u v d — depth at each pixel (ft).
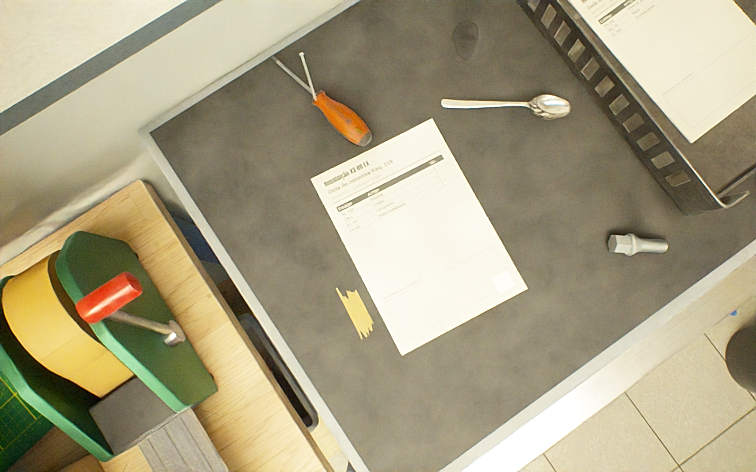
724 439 4.794
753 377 4.516
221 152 1.801
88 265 1.646
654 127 1.614
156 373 1.610
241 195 1.778
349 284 1.733
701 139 1.796
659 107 1.811
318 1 1.839
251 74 1.844
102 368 1.633
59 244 2.092
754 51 1.833
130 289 1.415
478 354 1.699
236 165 1.794
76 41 1.348
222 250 1.760
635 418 4.822
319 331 1.710
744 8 1.869
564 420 1.704
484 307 1.719
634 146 1.776
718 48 1.835
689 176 1.609
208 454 1.751
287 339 1.706
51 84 1.425
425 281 1.731
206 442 1.757
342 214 1.766
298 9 1.809
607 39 1.841
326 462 2.036
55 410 1.528
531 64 1.851
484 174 1.790
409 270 1.737
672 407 4.837
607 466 4.758
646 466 4.758
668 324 1.751
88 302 1.403
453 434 1.661
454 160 1.795
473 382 1.685
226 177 1.788
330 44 1.862
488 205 1.774
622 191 1.781
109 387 1.682
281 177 1.788
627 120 1.806
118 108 1.688
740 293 1.767
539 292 1.729
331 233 1.759
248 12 1.661
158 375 1.613
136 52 1.514
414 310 1.717
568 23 1.680
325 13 1.892
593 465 4.759
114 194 2.162
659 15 1.855
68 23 1.285
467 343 1.704
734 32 1.844
